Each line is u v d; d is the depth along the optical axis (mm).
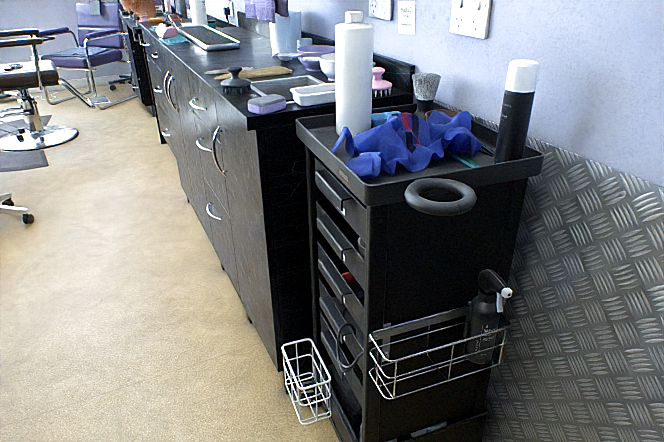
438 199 873
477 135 1065
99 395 1575
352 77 1013
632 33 741
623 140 792
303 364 1538
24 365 1696
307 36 1768
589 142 849
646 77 737
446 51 1132
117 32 4510
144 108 4520
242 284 1722
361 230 923
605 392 933
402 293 947
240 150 1316
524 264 1053
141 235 2470
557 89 884
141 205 2767
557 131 904
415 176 893
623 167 802
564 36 847
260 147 1163
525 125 863
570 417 1030
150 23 3095
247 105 1201
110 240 2432
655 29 711
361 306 998
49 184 3043
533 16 895
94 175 3157
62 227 2557
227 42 1929
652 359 828
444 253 938
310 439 1420
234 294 2030
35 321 1900
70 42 5076
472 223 928
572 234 921
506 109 859
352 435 1170
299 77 1456
